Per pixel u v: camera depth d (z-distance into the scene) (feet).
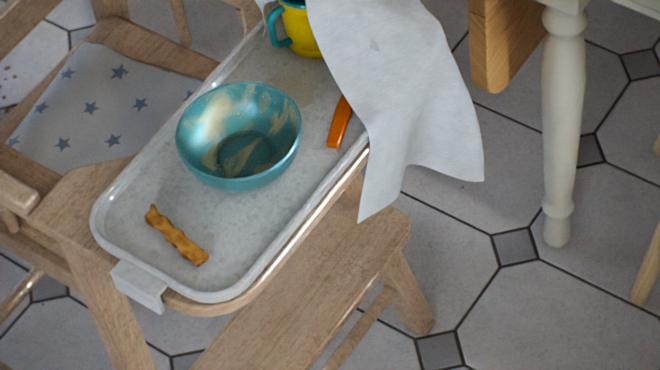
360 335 6.798
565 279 7.395
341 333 7.339
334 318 6.061
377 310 6.868
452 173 5.443
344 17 4.868
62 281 5.568
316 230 6.351
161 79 5.919
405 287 6.984
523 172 7.848
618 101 8.089
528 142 7.972
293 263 6.256
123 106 5.849
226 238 4.641
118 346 5.364
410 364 7.184
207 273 4.564
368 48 4.901
